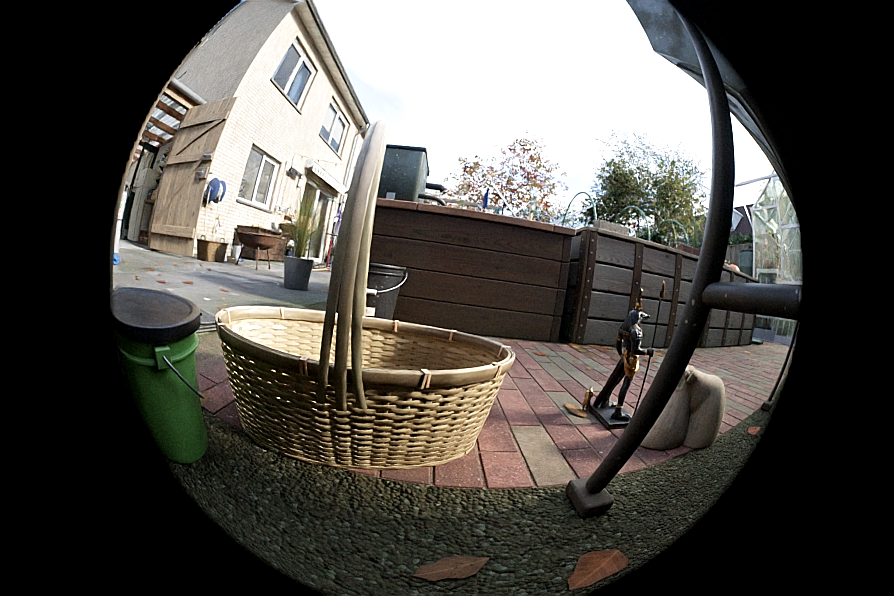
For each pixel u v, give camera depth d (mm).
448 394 331
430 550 187
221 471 188
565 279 1422
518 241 1411
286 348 484
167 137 3076
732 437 298
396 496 276
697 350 1373
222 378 422
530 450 421
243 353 269
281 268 3782
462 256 1401
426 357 568
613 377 555
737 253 4454
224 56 3145
